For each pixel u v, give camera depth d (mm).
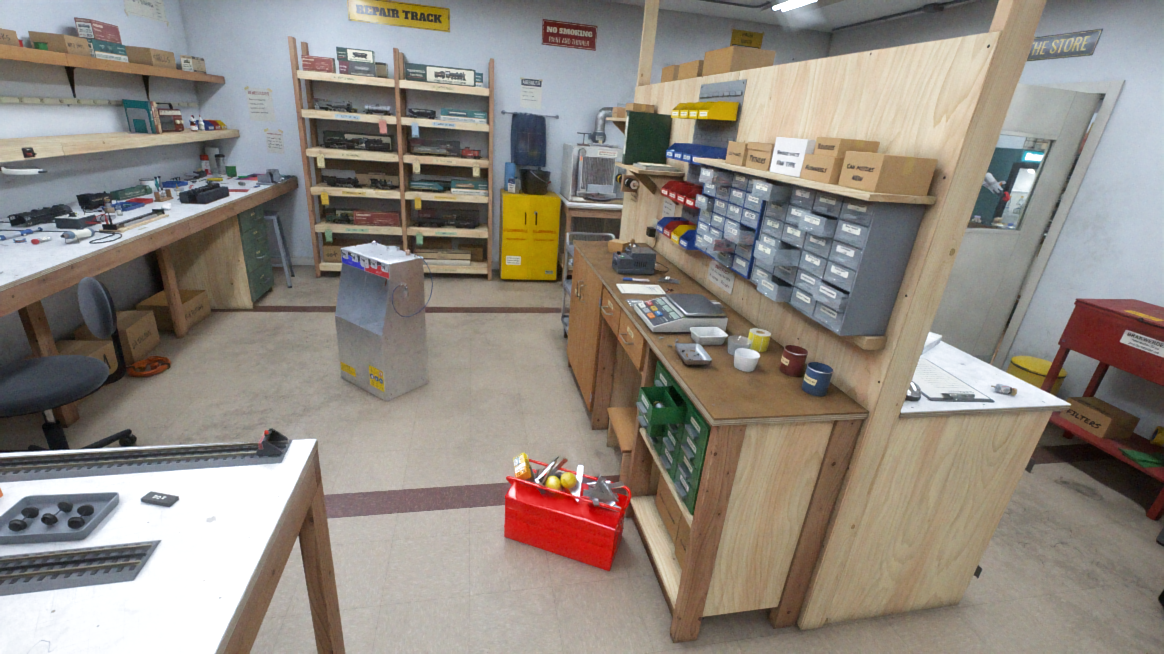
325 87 4814
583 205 5022
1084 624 1959
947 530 1804
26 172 2333
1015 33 1142
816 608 1804
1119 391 3101
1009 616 1966
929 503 1727
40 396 1909
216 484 1013
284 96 4776
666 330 1939
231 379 3123
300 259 5334
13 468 989
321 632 1281
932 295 1377
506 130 5272
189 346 3478
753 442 1487
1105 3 3167
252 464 1074
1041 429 1697
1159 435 2806
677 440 1767
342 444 2620
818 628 1851
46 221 2703
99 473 1011
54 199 3060
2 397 1879
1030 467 1759
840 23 5088
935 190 1294
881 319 1430
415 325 3061
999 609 1992
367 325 3025
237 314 4042
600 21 5064
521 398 3191
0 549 836
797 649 1768
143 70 3488
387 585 1873
